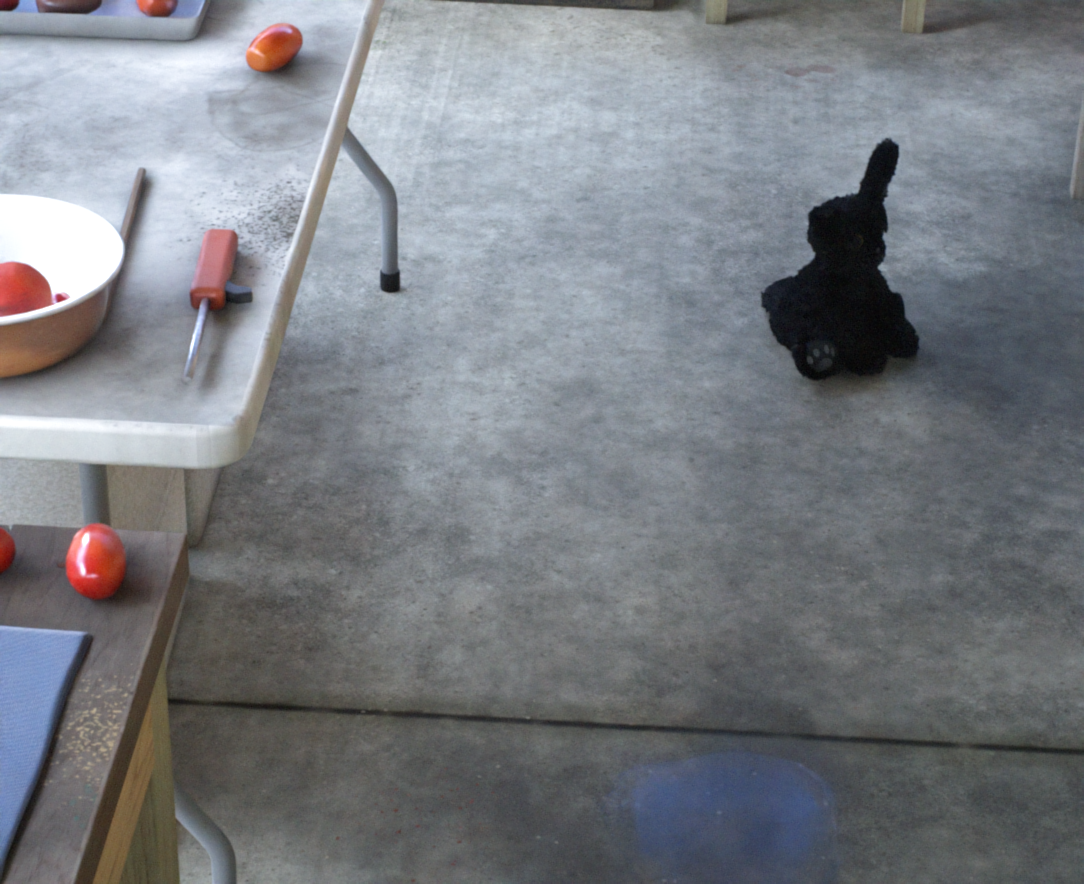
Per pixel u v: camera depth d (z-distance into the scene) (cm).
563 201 426.0
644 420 369.2
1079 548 344.4
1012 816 298.3
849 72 471.4
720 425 368.5
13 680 191.0
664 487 354.7
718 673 319.8
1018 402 375.4
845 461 361.2
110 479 277.2
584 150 442.1
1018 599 334.3
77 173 261.3
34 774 182.0
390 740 307.5
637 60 473.9
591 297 399.0
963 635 327.5
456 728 309.7
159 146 266.8
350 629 325.9
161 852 215.4
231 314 237.9
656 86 464.6
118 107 274.5
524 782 301.6
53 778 182.2
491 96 459.6
